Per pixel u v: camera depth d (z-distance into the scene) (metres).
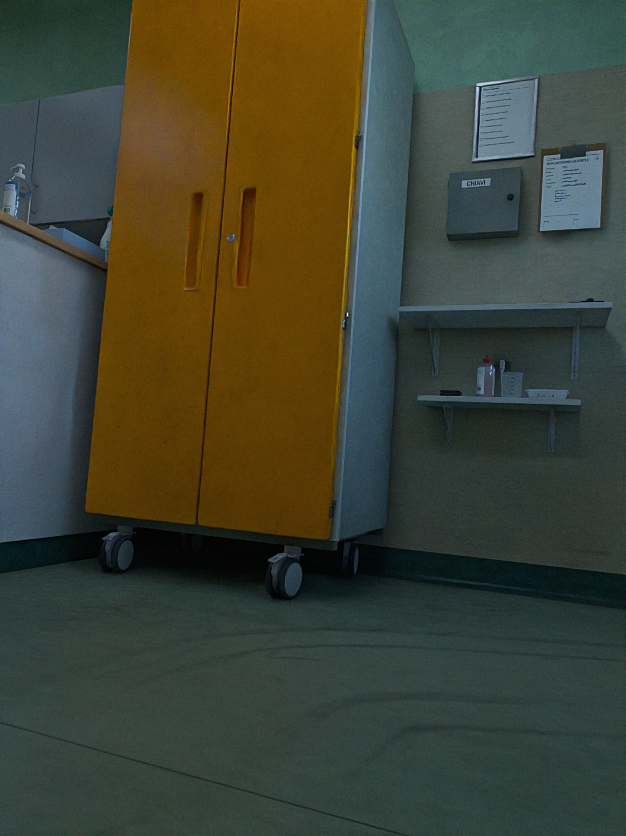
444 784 0.859
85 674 1.179
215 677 1.212
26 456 2.093
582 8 2.480
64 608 1.646
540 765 0.937
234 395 2.046
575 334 2.382
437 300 2.581
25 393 2.077
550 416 2.389
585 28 2.470
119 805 0.753
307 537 1.918
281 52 2.094
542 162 2.450
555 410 2.337
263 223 2.063
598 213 2.363
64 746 0.890
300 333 1.983
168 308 2.164
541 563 2.359
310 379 1.958
